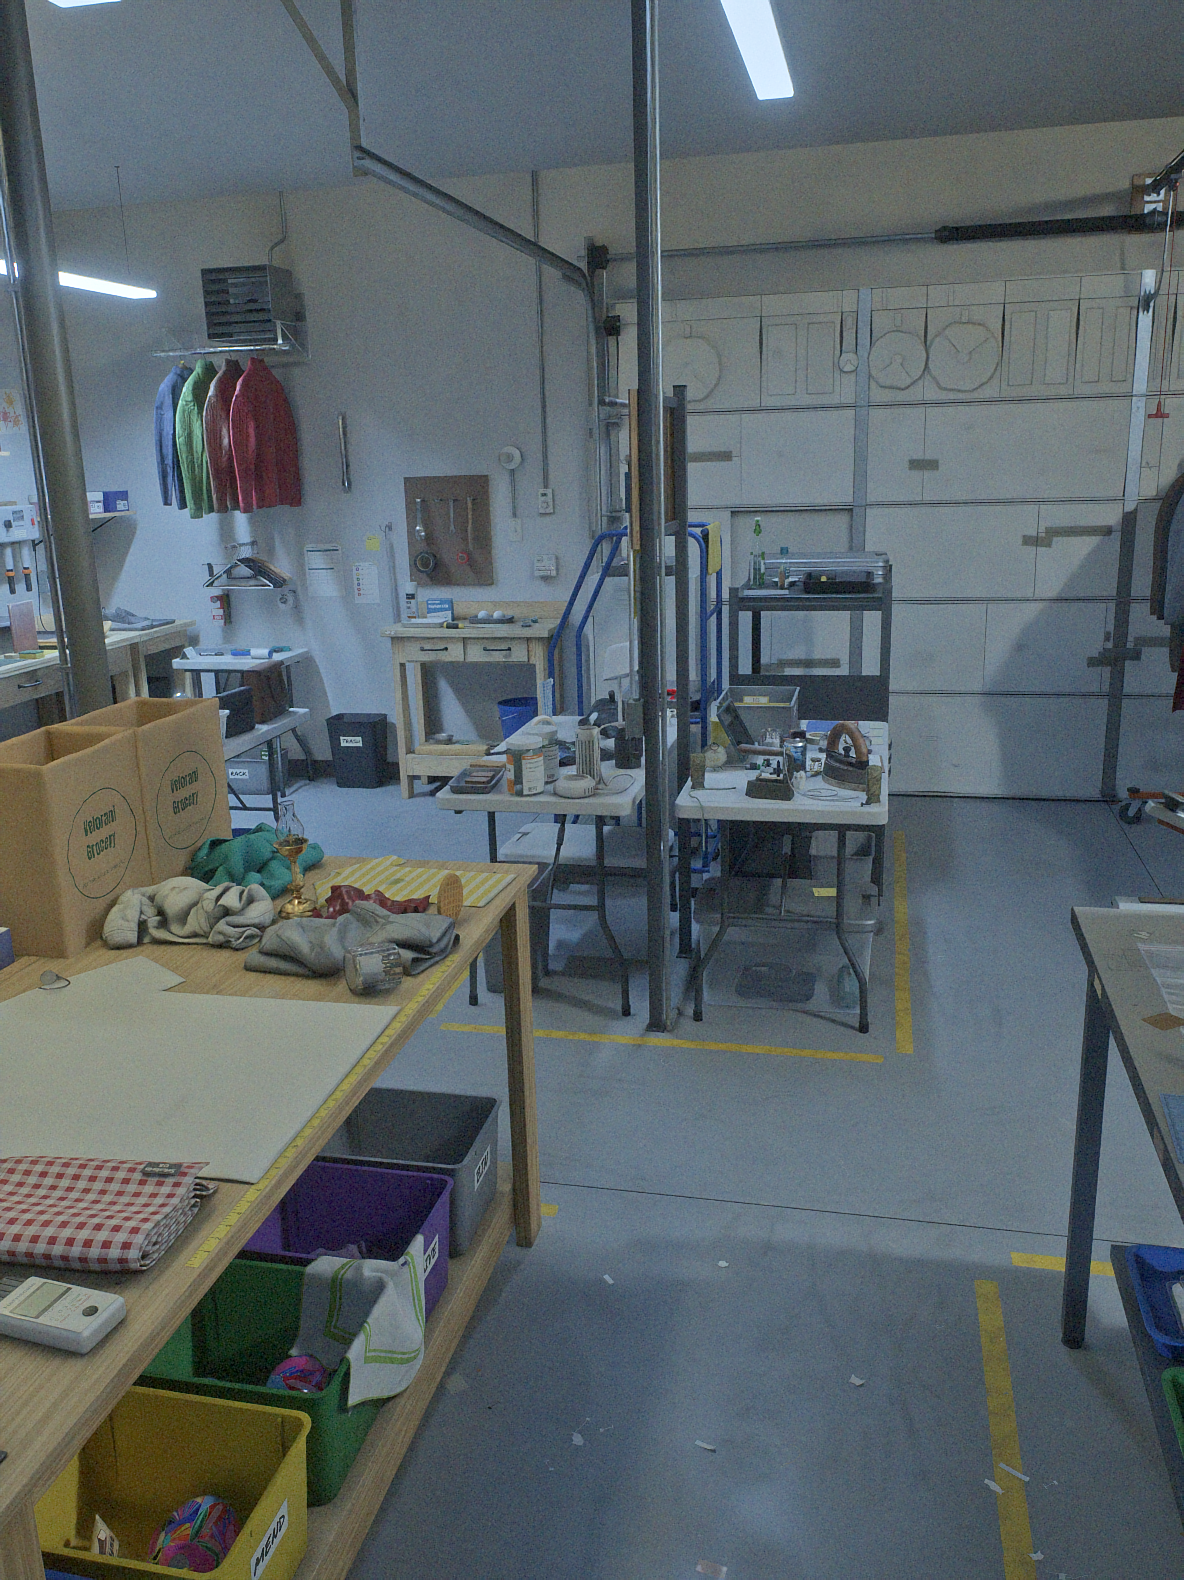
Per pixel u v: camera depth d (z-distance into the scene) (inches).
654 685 145.58
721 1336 102.15
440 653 254.47
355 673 277.35
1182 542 200.78
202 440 249.09
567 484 256.24
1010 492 235.94
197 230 260.11
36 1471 45.04
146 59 168.41
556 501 257.63
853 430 239.33
